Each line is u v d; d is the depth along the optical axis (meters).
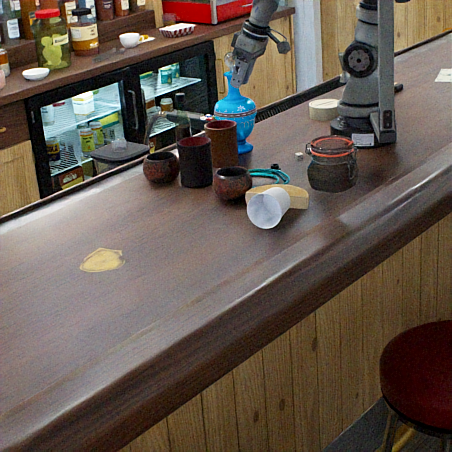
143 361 1.327
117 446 1.270
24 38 4.286
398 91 2.702
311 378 2.484
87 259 1.753
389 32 1.966
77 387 1.277
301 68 6.492
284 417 2.416
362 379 2.727
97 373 1.308
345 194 1.966
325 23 6.339
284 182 2.062
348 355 2.621
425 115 2.459
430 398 1.790
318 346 2.476
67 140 4.713
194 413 2.100
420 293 2.913
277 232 1.805
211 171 2.081
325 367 2.531
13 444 1.160
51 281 1.674
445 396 1.781
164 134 5.048
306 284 1.576
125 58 4.166
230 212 1.920
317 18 6.307
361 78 2.199
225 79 4.785
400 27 5.962
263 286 1.523
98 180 2.243
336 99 2.669
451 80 2.772
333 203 1.924
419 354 1.919
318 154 1.951
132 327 1.491
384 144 2.236
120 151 2.418
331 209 1.894
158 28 4.783
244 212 1.914
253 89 4.988
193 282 1.628
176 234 1.833
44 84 3.833
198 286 1.611
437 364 1.878
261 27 2.132
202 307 1.472
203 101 4.761
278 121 2.506
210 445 2.177
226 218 1.891
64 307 1.574
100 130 4.343
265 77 5.049
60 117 4.238
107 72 4.122
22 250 1.816
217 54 4.685
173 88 4.583
